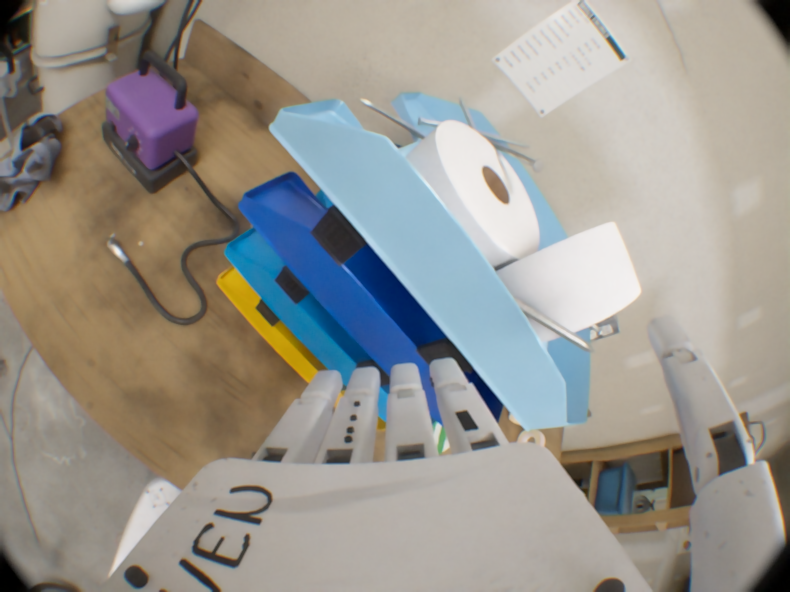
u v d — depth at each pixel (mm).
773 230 196
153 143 269
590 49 251
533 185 329
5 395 308
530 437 764
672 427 766
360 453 71
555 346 297
